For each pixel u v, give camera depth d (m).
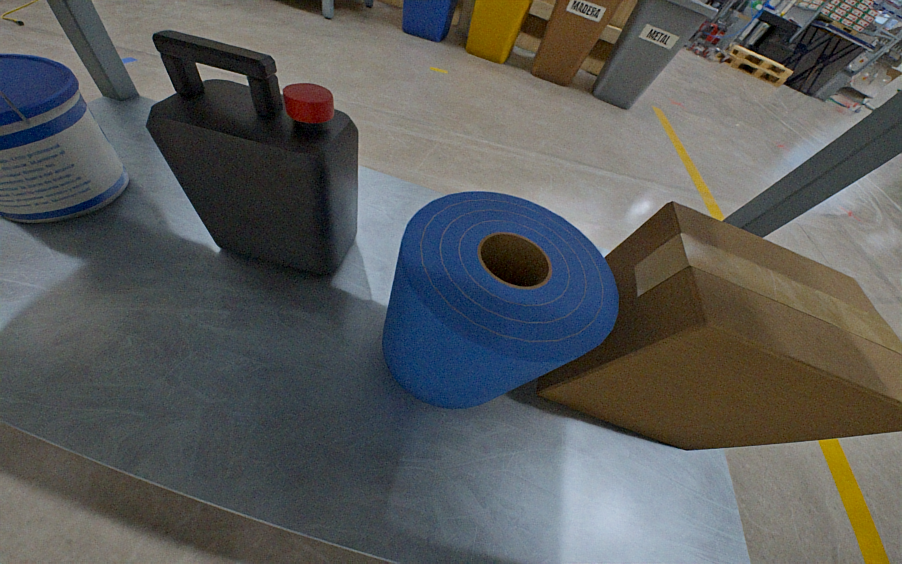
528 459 0.362
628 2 1.908
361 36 1.686
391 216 0.568
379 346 0.408
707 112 2.508
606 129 1.622
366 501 0.302
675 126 1.988
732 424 0.309
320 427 0.334
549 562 0.302
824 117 4.666
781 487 0.587
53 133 0.340
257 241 0.398
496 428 0.376
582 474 0.364
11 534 0.323
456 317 0.212
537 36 2.188
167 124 0.271
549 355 0.210
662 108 2.204
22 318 0.325
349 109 1.130
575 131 1.498
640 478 0.375
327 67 1.324
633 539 0.331
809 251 1.304
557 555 0.307
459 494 0.324
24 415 0.275
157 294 0.381
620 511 0.346
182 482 0.277
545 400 0.413
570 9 1.594
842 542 0.539
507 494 0.334
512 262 0.310
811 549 0.520
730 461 0.600
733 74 4.909
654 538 0.335
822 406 0.237
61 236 0.397
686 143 1.815
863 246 1.522
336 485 0.305
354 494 0.304
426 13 1.786
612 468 0.376
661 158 1.550
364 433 0.340
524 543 0.308
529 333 0.217
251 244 0.407
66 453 0.385
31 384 0.291
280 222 0.356
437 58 1.725
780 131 2.847
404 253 0.237
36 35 1.008
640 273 0.309
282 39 1.421
